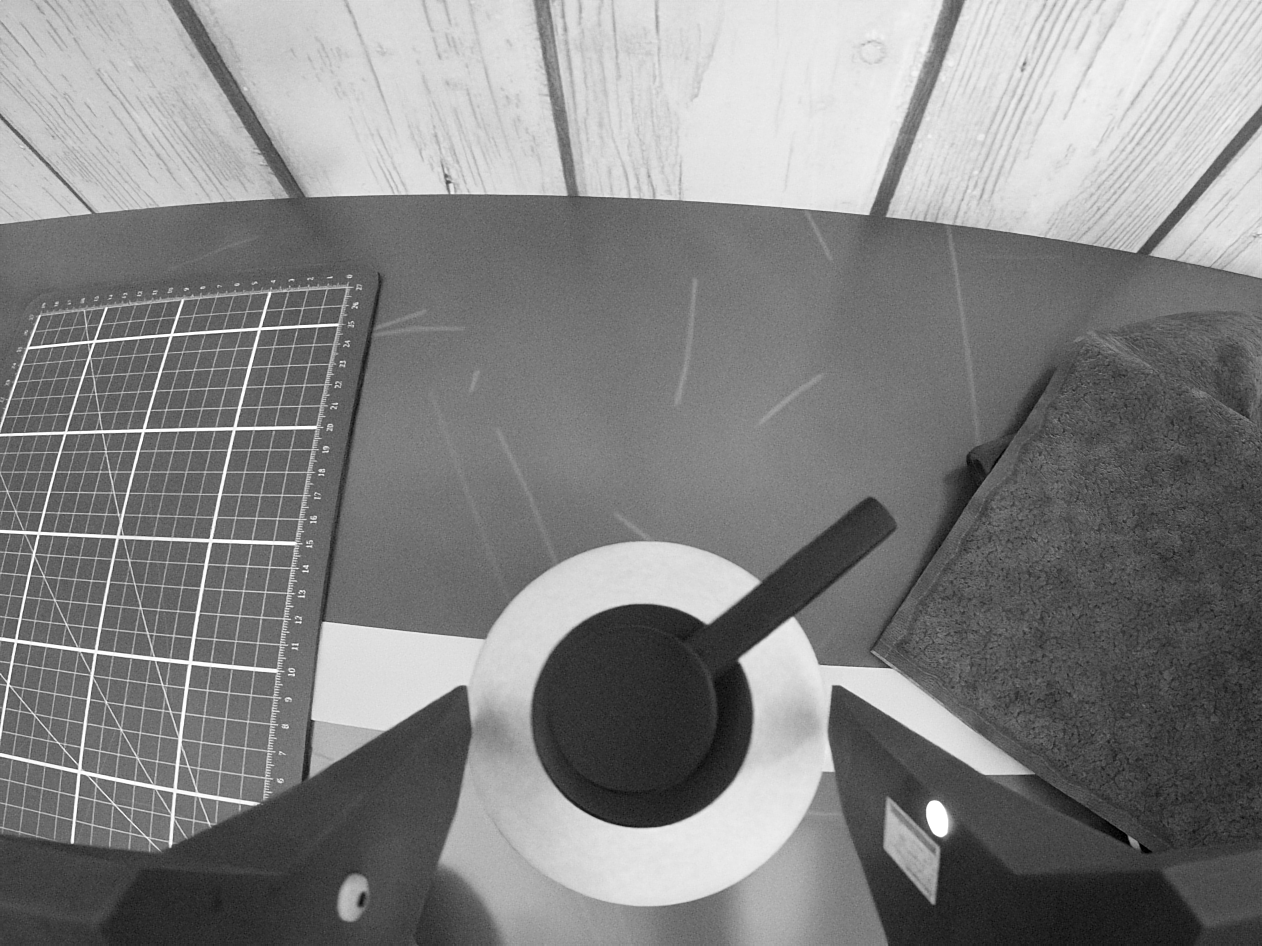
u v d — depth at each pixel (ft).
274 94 0.865
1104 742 0.686
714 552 0.853
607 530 0.867
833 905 0.712
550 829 0.370
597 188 1.027
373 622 0.838
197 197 1.075
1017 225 0.985
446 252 1.020
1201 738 0.615
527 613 0.421
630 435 0.908
